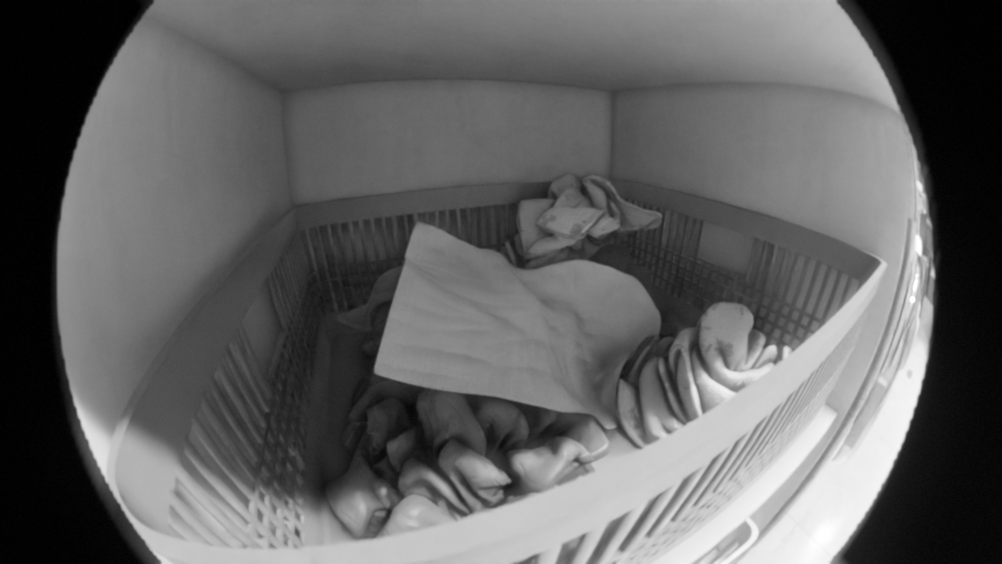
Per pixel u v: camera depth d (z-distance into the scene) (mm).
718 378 264
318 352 405
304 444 254
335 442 303
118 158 91
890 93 101
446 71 453
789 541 432
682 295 549
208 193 209
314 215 440
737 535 315
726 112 397
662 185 554
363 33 248
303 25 198
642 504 90
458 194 507
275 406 219
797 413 167
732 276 445
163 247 144
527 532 58
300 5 162
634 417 309
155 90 115
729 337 262
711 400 254
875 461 467
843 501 435
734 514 206
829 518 417
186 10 97
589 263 435
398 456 225
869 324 237
